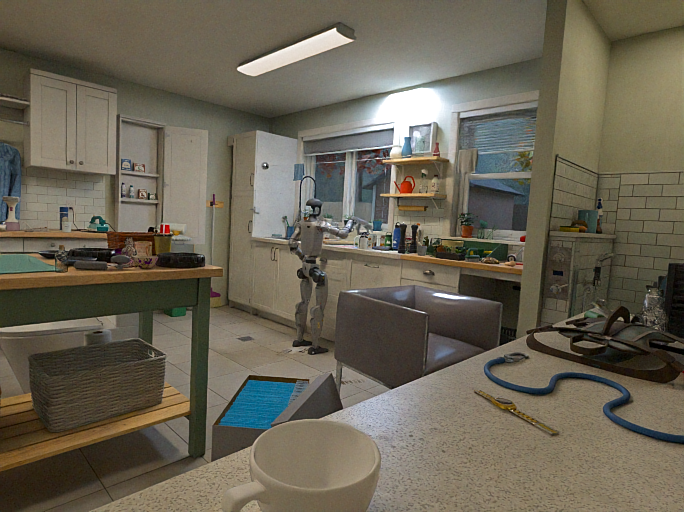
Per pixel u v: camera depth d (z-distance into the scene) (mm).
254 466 311
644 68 2665
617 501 390
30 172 3753
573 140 2441
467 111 3525
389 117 4086
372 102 4256
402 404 574
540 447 480
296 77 3855
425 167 3826
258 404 1945
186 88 4392
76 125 3694
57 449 1592
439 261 3017
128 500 355
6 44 3447
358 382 2992
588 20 2424
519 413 558
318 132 4811
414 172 3912
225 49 3293
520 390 639
